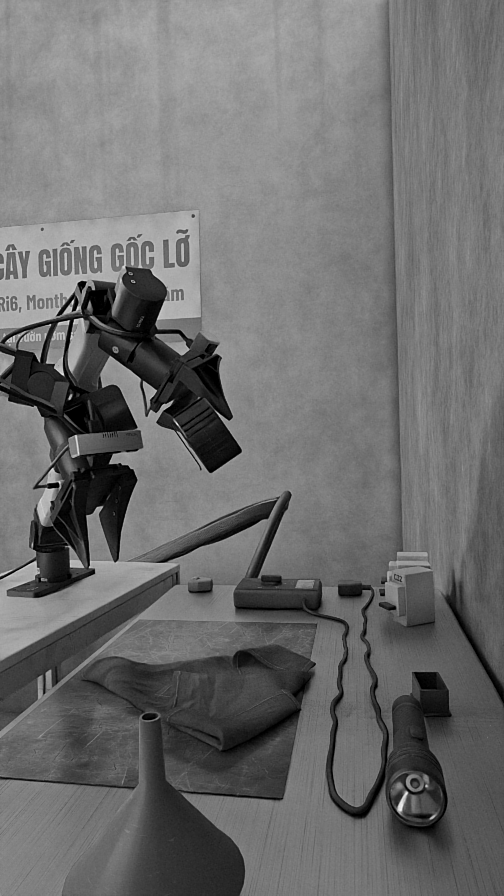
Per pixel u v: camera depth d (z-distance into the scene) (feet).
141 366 2.494
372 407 7.128
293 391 7.288
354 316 7.138
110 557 7.757
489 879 1.251
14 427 7.948
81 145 7.684
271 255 7.293
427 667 2.395
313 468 7.269
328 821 1.456
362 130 7.067
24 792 1.617
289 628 2.924
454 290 3.061
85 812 1.521
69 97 7.696
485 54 2.248
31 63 7.775
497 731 1.867
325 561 7.272
